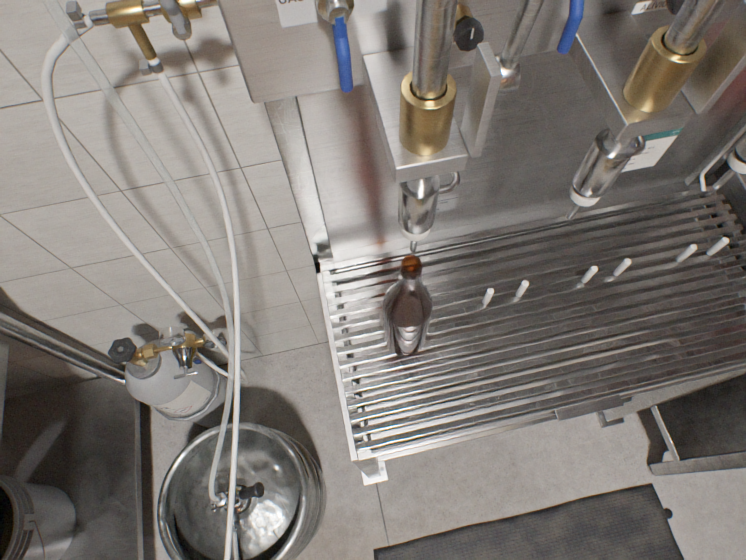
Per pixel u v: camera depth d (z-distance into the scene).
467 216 0.957
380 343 0.849
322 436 1.596
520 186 0.899
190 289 1.157
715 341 0.902
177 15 0.386
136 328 1.285
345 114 0.638
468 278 0.965
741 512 1.477
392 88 0.404
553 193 0.949
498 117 0.710
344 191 0.793
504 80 0.311
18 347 1.233
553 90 0.684
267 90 0.433
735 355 0.828
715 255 0.906
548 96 0.693
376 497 1.517
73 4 0.397
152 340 1.380
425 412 0.800
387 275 0.903
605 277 0.892
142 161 0.750
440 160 0.374
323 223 0.838
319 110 0.622
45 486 1.306
